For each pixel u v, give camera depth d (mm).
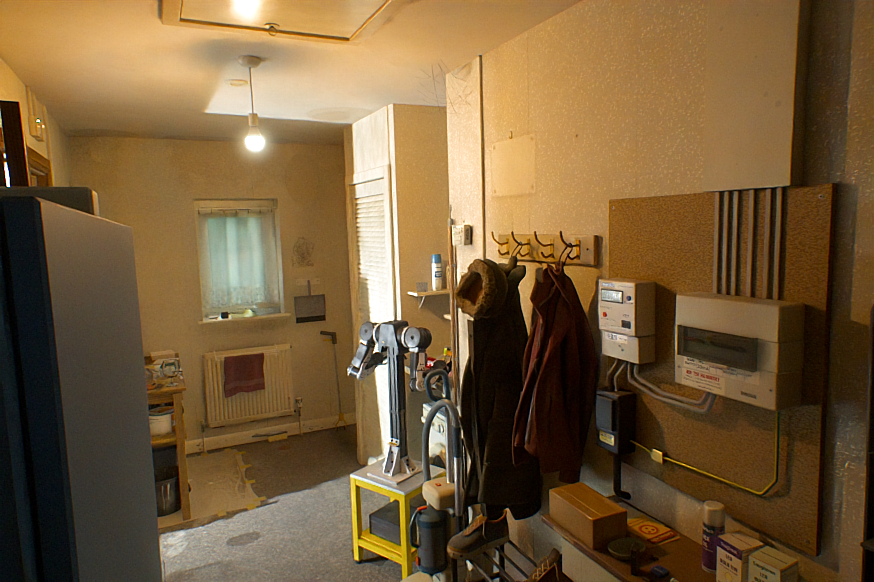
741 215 1372
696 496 1554
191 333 4532
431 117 3373
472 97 2475
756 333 1270
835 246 1208
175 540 3318
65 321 119
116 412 233
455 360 2766
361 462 4270
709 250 1457
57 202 285
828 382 1242
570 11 1880
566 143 1946
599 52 1776
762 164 1293
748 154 1321
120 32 2002
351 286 4141
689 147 1509
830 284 1216
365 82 2776
